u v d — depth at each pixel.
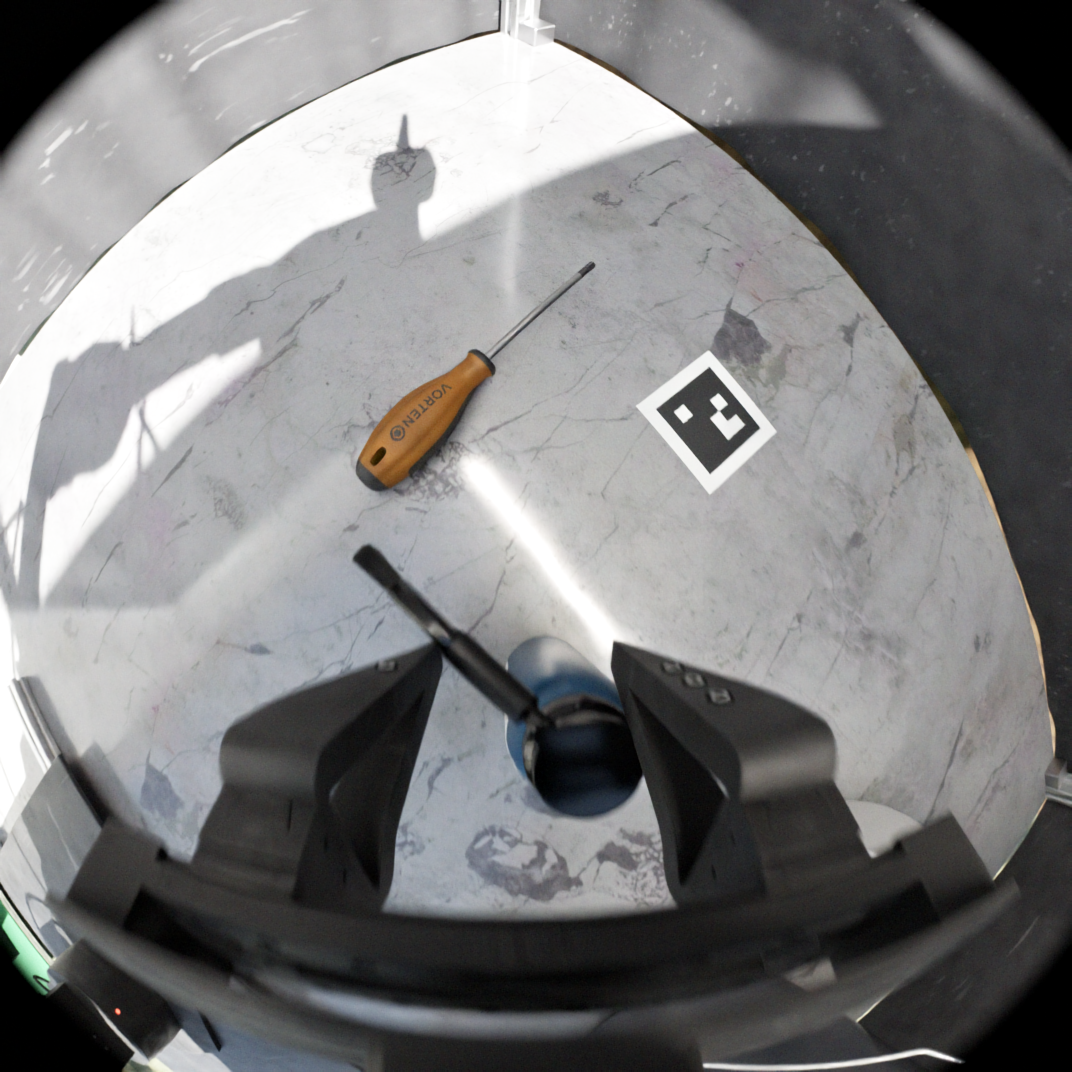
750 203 0.299
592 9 0.245
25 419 0.246
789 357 0.289
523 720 0.129
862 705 0.277
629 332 0.282
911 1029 0.187
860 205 0.250
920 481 0.292
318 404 0.266
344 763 0.075
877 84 0.143
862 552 0.283
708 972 0.056
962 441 0.440
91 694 0.240
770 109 0.237
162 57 0.124
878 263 0.271
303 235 0.273
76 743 0.234
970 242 0.180
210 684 0.250
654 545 0.273
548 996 0.055
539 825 0.258
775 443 0.283
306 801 0.064
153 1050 0.124
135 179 0.223
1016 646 0.293
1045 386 0.194
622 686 0.132
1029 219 0.121
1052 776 0.276
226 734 0.066
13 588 0.236
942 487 0.294
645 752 0.112
